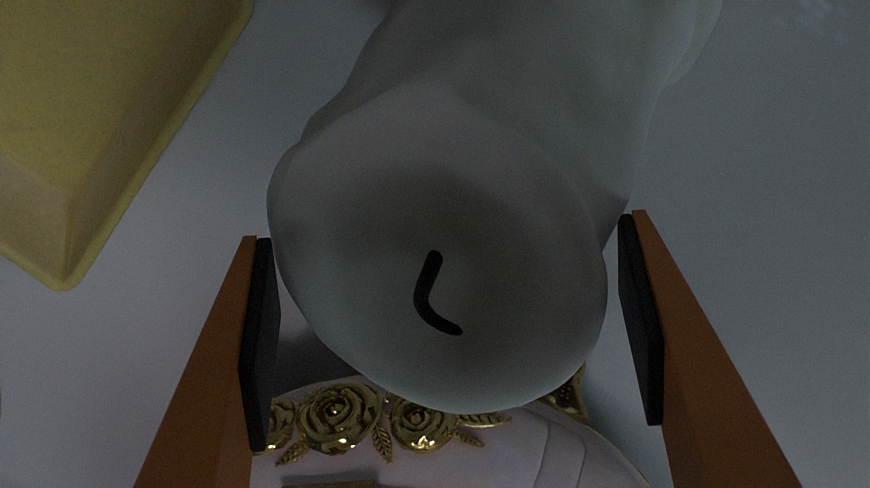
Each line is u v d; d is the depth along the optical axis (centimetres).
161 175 34.3
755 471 16.4
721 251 32.1
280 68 32.3
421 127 19.4
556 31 22.5
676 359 18.4
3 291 36.9
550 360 20.4
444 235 20.9
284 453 31.8
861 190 30.7
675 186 31.6
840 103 29.9
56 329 37.1
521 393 20.8
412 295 21.5
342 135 19.8
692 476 17.3
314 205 20.4
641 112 23.6
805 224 31.4
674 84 30.5
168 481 17.0
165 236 35.0
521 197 19.4
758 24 29.5
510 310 20.7
